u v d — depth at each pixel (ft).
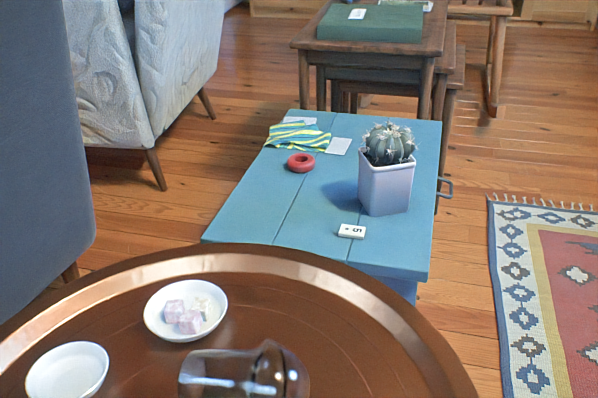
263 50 9.663
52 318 2.364
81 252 3.837
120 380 2.118
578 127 6.674
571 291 4.169
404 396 2.024
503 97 7.548
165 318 2.368
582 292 4.156
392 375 2.107
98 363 2.140
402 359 2.173
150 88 4.868
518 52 9.228
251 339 2.282
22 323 2.286
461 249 4.671
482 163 5.957
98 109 4.945
